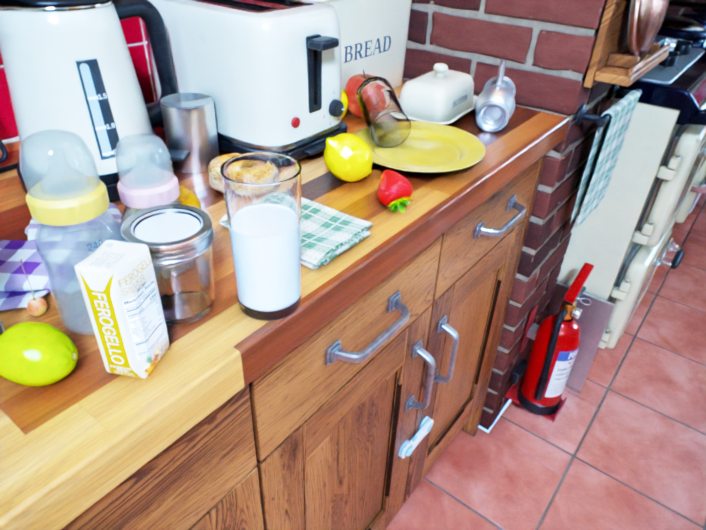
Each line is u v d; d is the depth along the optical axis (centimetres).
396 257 62.4
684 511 134.0
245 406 53.3
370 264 57.9
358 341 68.4
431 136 85.4
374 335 71.6
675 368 175.5
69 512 36.6
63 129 61.2
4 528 32.9
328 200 68.5
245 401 53.0
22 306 48.3
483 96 90.5
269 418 57.8
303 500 73.0
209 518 55.7
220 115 74.8
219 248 58.3
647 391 166.6
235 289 52.3
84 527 41.8
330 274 55.0
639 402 162.9
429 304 83.9
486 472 140.7
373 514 104.0
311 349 59.6
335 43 69.9
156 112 74.5
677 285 214.5
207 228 44.5
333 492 83.1
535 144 88.5
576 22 93.7
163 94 75.1
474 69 108.9
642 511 133.5
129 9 66.1
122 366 41.1
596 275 146.6
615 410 159.8
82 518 41.3
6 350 38.7
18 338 39.1
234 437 53.8
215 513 56.2
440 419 118.0
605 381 169.4
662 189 132.2
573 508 133.3
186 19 71.0
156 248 42.0
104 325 39.1
